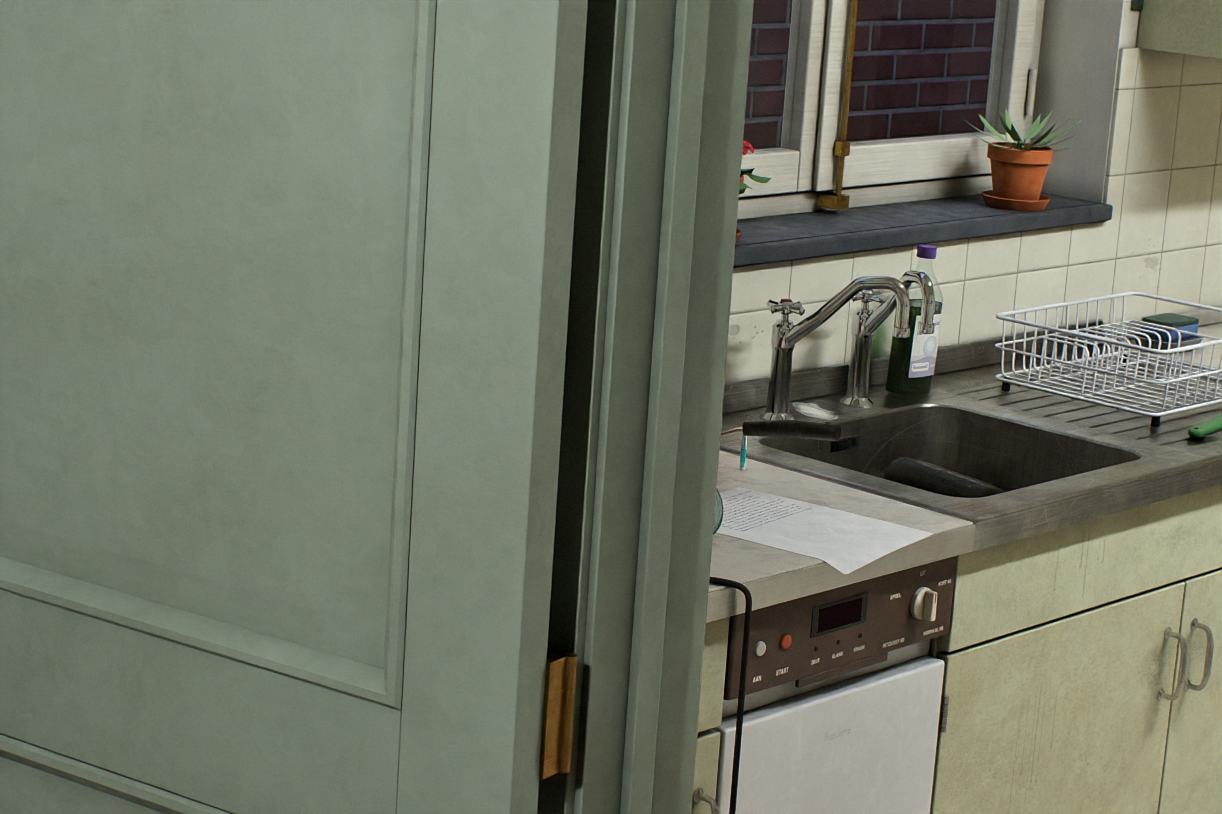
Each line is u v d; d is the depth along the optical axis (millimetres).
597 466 2135
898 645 3374
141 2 2211
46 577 2382
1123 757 3859
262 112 2156
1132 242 4660
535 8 1984
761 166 4121
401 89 2080
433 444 2104
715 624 3094
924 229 4173
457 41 2029
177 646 2298
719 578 3059
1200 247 4833
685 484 2209
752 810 3221
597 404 2121
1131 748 3871
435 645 2135
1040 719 3668
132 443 2296
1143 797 3927
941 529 3363
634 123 2073
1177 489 3768
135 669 2331
